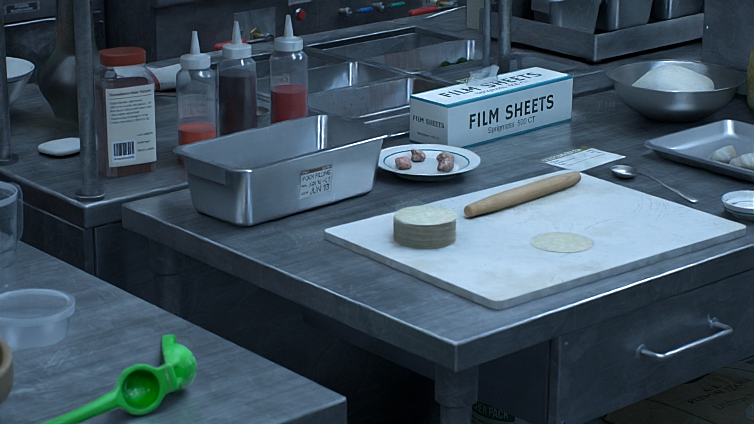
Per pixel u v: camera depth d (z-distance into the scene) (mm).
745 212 2728
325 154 2750
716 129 3183
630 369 2532
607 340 2482
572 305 2400
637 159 3056
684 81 3262
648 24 3776
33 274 2617
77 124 3251
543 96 3223
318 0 5481
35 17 5074
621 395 2533
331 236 2635
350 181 2811
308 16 5470
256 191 2672
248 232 2678
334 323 2786
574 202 2783
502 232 2643
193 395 2209
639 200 2794
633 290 2477
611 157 3061
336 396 2208
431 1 5792
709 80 3302
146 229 2767
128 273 2884
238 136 2822
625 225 2677
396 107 3352
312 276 2498
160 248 2798
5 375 1954
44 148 3054
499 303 2377
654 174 2972
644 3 3958
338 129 2919
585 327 2445
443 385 2336
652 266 2545
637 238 2620
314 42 3886
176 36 5165
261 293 3081
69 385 2236
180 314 2852
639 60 3754
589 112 3350
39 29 5092
